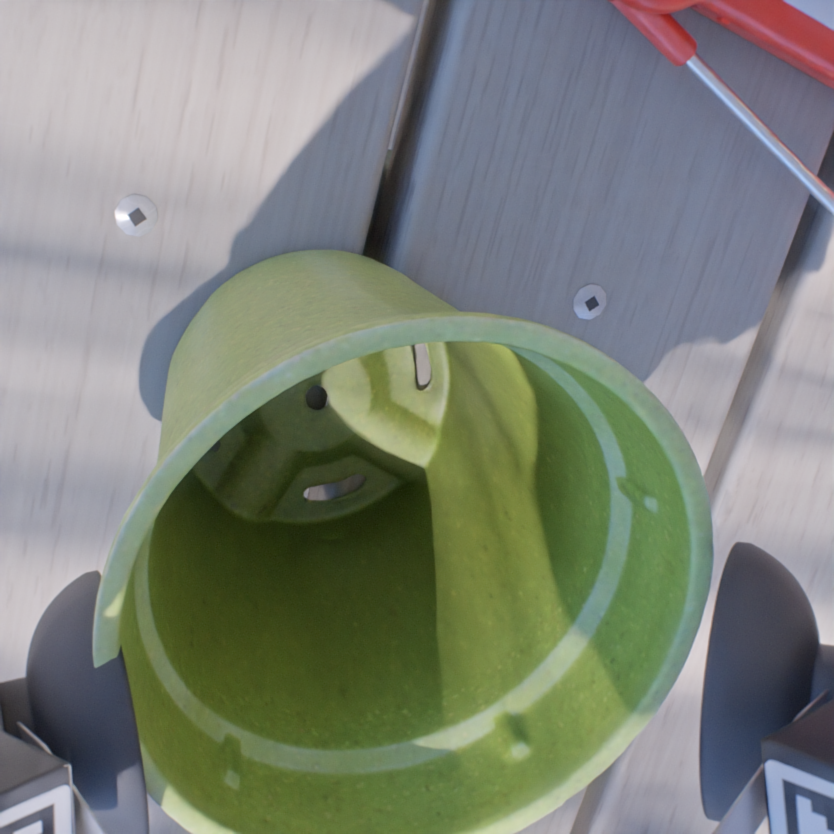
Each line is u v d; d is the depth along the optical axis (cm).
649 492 18.6
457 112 23.0
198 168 22.1
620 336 26.2
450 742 20.7
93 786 16.0
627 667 19.6
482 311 25.0
